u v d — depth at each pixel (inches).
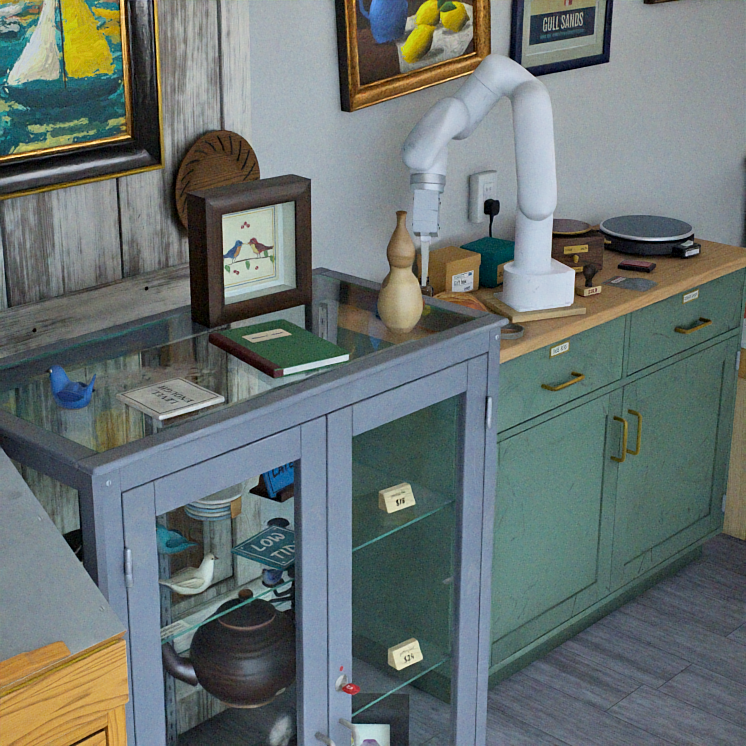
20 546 66.92
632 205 161.17
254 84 116.47
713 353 145.53
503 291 127.95
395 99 128.95
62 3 98.70
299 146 121.76
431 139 120.95
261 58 116.35
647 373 137.11
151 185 109.05
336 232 127.56
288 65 118.65
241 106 113.54
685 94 163.48
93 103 102.47
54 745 65.42
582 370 128.79
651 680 135.50
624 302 130.03
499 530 125.79
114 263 108.13
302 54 119.49
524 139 118.43
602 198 156.53
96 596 66.94
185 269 112.03
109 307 107.55
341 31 121.06
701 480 150.79
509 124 141.68
